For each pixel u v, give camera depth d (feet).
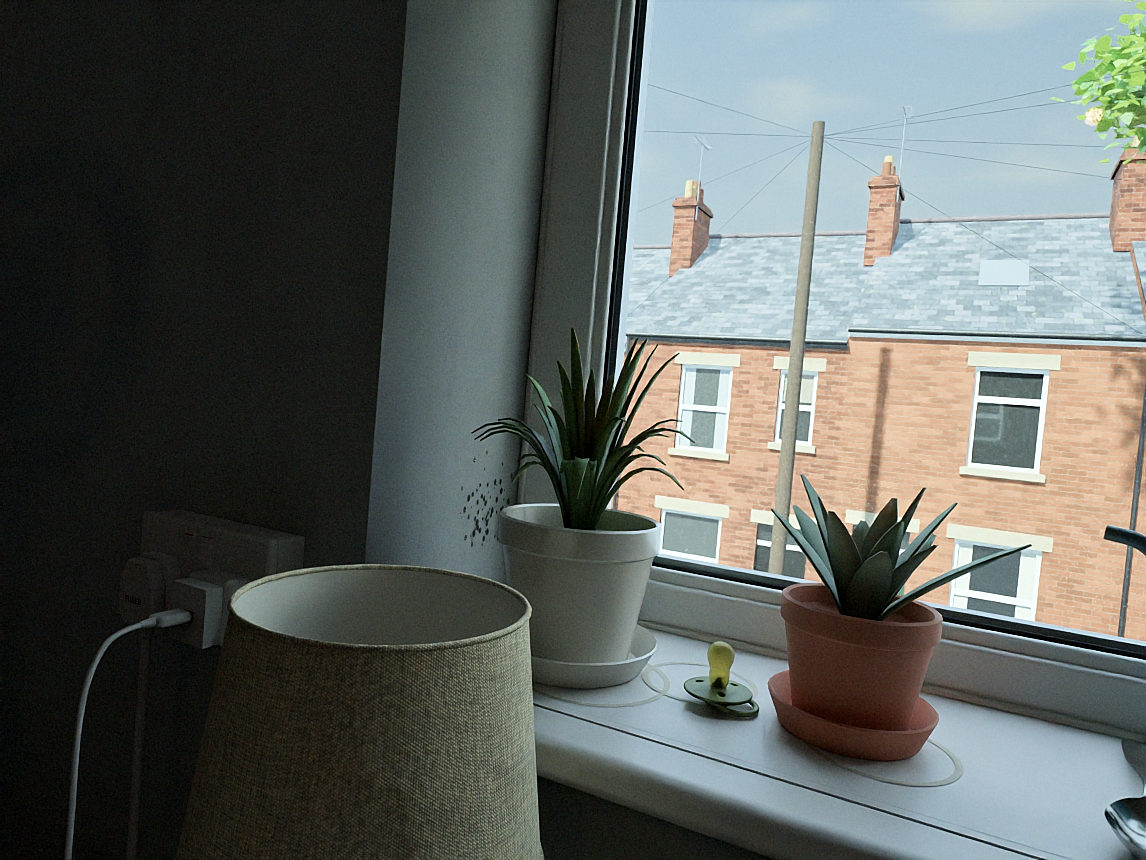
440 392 1.969
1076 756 1.510
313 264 1.864
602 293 2.254
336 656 0.947
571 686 1.631
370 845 0.932
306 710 0.943
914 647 1.395
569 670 1.607
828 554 1.546
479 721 1.013
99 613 2.257
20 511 2.461
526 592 1.673
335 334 1.828
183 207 2.096
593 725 1.463
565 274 2.286
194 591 1.709
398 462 1.850
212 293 2.037
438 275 1.919
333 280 1.833
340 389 1.819
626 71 2.232
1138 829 1.211
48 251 2.401
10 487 2.490
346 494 1.807
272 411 1.926
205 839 0.982
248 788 0.953
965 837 1.184
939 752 1.474
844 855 1.140
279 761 0.943
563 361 2.286
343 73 1.825
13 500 2.481
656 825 1.435
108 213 2.256
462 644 0.994
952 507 1.479
